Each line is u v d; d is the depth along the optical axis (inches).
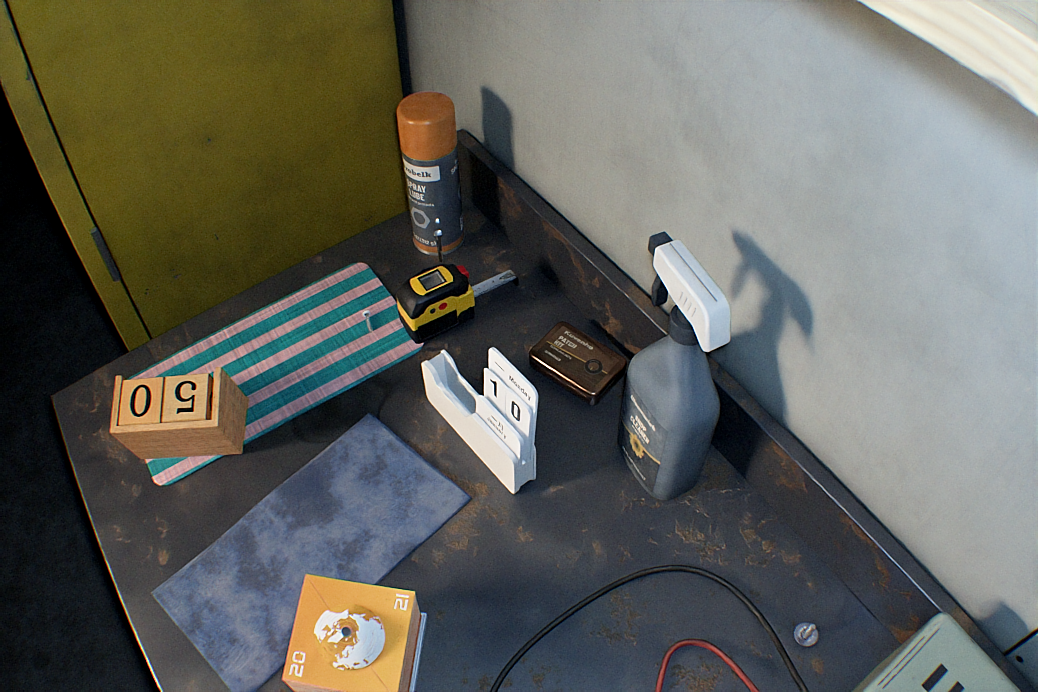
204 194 39.17
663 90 25.89
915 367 21.90
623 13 25.52
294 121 39.81
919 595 24.71
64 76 29.91
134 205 36.76
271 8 34.54
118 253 37.87
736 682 26.28
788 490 29.10
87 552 65.95
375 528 30.05
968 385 20.32
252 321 36.56
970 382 20.20
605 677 26.56
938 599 24.26
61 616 61.72
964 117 16.64
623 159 29.85
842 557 27.86
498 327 36.39
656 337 32.31
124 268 38.70
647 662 26.88
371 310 36.94
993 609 22.74
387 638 24.27
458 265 38.81
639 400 28.27
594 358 34.08
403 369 34.92
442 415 33.37
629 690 26.24
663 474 29.32
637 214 30.86
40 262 90.07
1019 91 7.30
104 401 33.69
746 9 20.93
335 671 23.48
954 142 17.26
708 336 23.83
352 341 35.80
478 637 27.51
